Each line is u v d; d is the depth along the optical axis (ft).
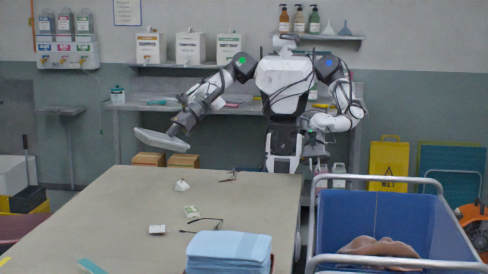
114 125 12.645
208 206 6.647
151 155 13.561
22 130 14.984
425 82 13.261
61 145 14.963
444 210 6.887
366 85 13.471
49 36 13.804
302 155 7.300
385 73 13.338
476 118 13.304
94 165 14.976
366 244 7.295
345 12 13.112
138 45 13.073
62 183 15.244
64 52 13.844
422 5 12.834
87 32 13.708
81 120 14.703
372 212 7.581
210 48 13.762
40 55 13.951
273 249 5.516
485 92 13.124
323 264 7.886
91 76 14.361
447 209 6.953
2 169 15.263
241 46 12.781
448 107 13.332
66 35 13.736
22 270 5.009
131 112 14.457
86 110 14.614
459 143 13.287
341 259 5.164
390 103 13.499
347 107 8.190
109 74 14.282
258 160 14.314
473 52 12.936
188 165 13.095
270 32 13.467
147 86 14.162
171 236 5.794
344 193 7.574
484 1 12.621
